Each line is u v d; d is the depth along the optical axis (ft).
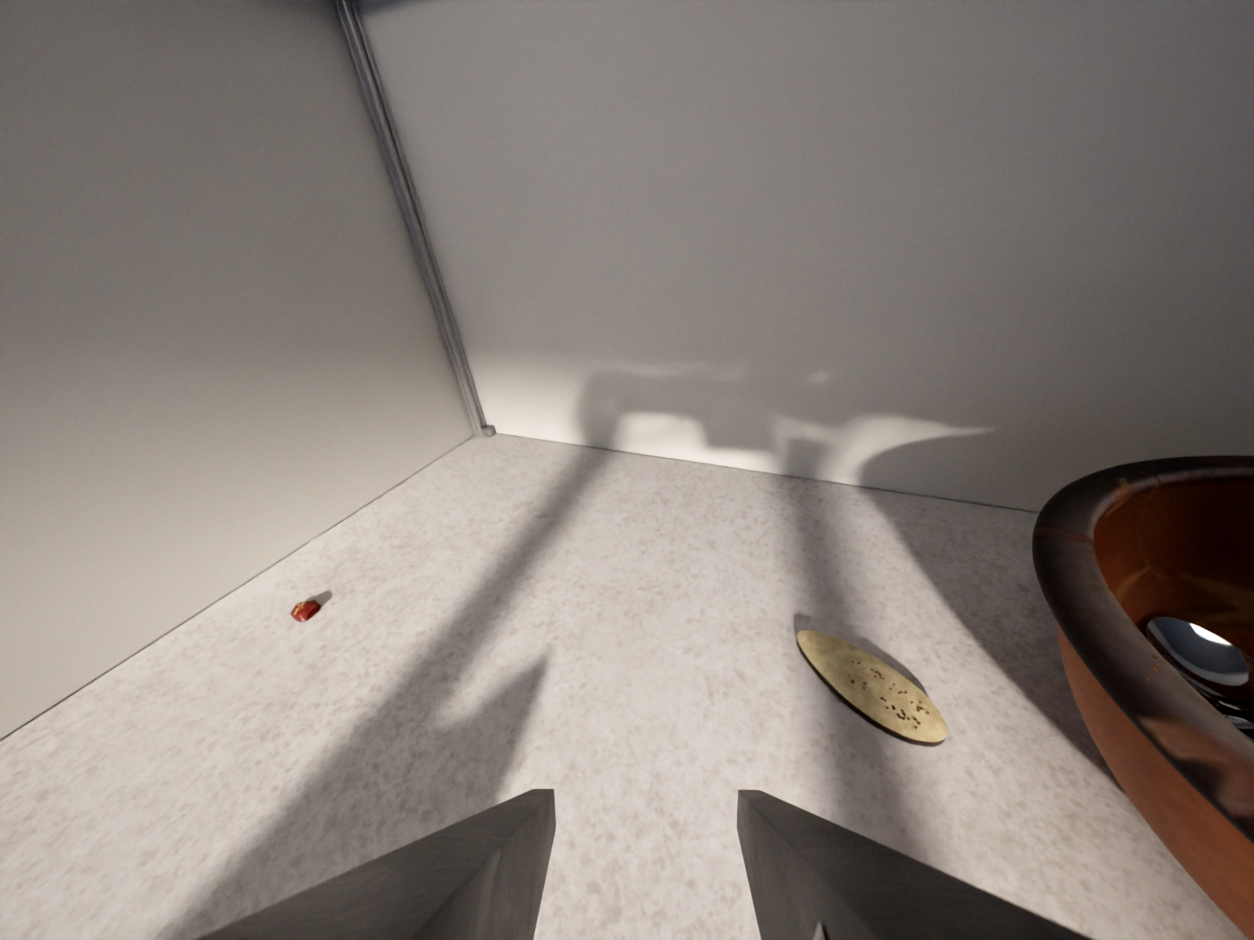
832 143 1.355
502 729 1.140
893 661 1.207
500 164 1.818
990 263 1.351
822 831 0.229
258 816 1.019
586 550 1.711
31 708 1.285
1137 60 1.053
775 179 1.461
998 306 1.398
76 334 1.251
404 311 2.163
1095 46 1.067
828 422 1.823
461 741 1.123
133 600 1.442
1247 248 1.135
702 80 1.404
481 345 2.393
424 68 1.741
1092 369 1.386
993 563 1.477
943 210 1.331
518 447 2.532
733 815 0.939
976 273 1.377
